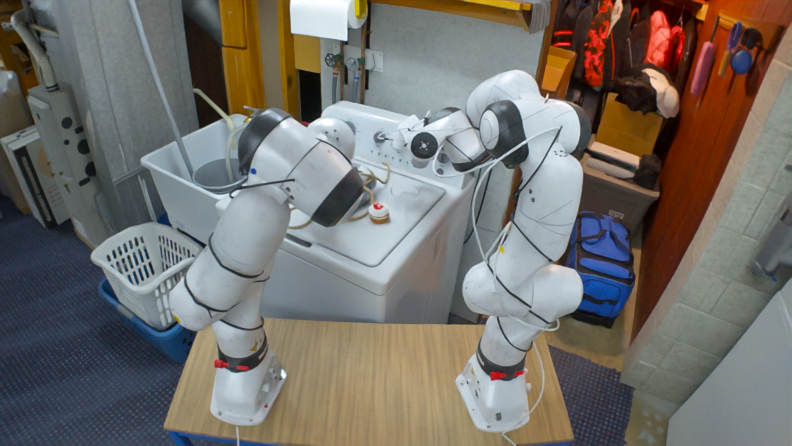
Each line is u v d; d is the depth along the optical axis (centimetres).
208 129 198.9
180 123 235.8
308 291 133.3
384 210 130.8
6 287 209.9
